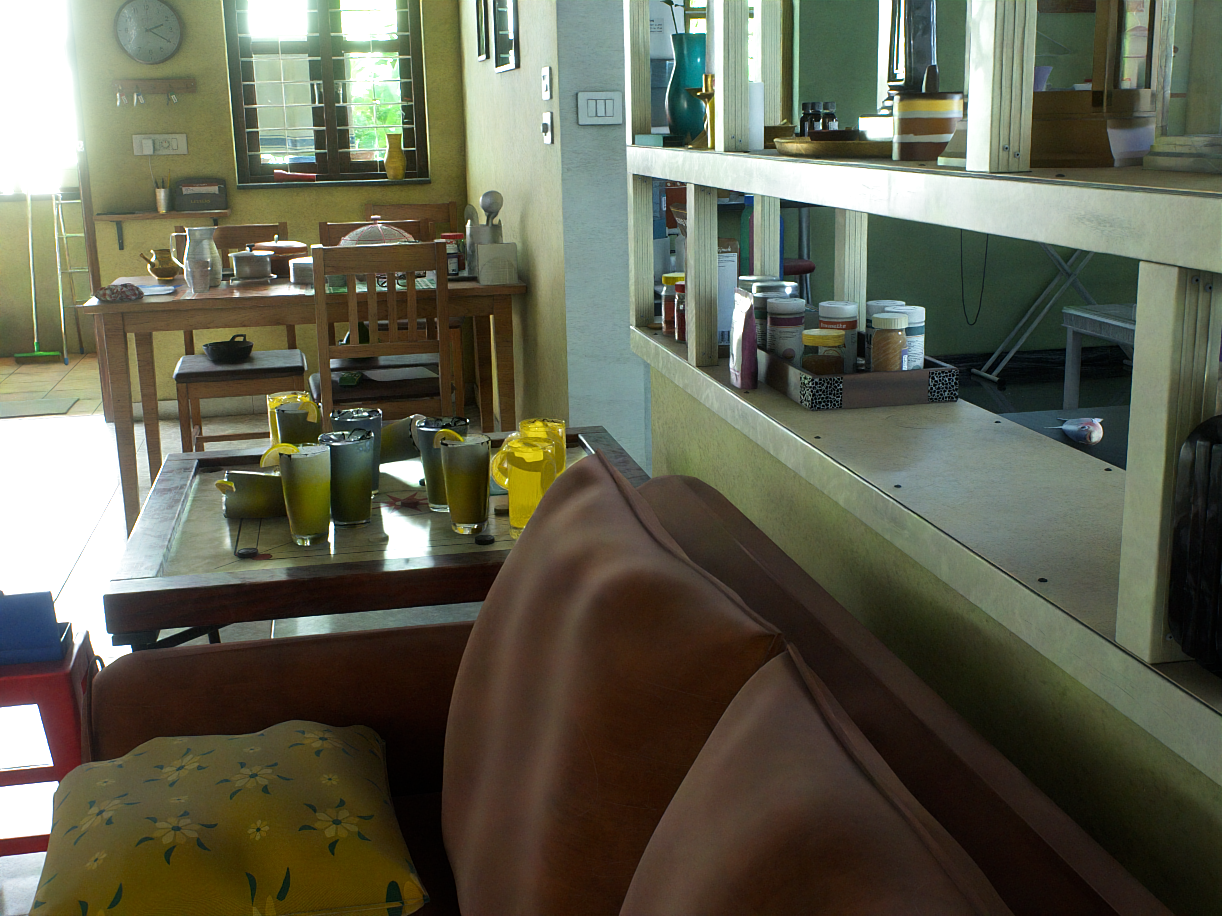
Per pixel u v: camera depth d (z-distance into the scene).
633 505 1.569
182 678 1.837
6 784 2.489
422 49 6.284
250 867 1.441
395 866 1.460
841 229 2.385
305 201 6.259
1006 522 1.449
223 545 2.225
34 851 2.259
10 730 3.109
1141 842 1.177
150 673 1.837
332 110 6.286
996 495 1.550
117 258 6.156
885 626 1.711
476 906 1.341
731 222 6.663
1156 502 1.049
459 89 6.281
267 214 6.239
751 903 0.817
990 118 1.267
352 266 4.277
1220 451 0.972
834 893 0.793
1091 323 3.975
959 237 6.906
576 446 2.856
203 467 2.732
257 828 1.470
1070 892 0.898
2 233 8.023
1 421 6.381
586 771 1.210
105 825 1.476
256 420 6.276
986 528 1.430
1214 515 0.983
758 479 2.194
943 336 7.006
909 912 0.754
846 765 0.927
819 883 0.802
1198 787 1.091
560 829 1.214
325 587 2.007
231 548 2.209
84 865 1.431
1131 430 1.076
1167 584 1.059
